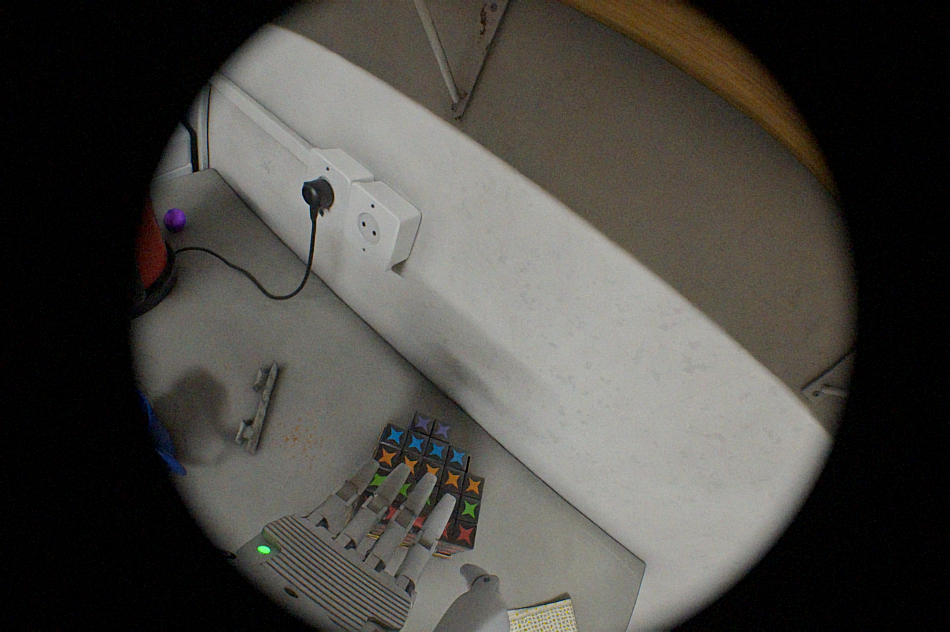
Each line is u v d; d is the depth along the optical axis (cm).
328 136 40.9
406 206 37.5
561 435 43.3
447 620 10.6
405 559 17.2
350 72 34.5
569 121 25.9
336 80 36.0
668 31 12.7
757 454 29.7
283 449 37.4
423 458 35.1
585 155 26.5
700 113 21.0
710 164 22.1
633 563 45.8
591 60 22.9
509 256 34.9
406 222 36.5
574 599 39.1
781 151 19.2
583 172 27.3
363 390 47.3
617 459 40.0
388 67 31.8
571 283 32.6
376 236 38.0
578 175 27.6
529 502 46.5
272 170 51.3
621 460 39.7
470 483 35.0
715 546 37.9
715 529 36.7
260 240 56.7
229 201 59.2
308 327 49.9
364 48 32.1
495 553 39.8
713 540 37.7
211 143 60.1
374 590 12.0
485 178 32.2
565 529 45.7
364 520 18.0
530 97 26.5
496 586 13.5
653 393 33.2
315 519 16.2
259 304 48.5
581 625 36.9
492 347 42.6
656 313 29.4
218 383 38.4
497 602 11.6
